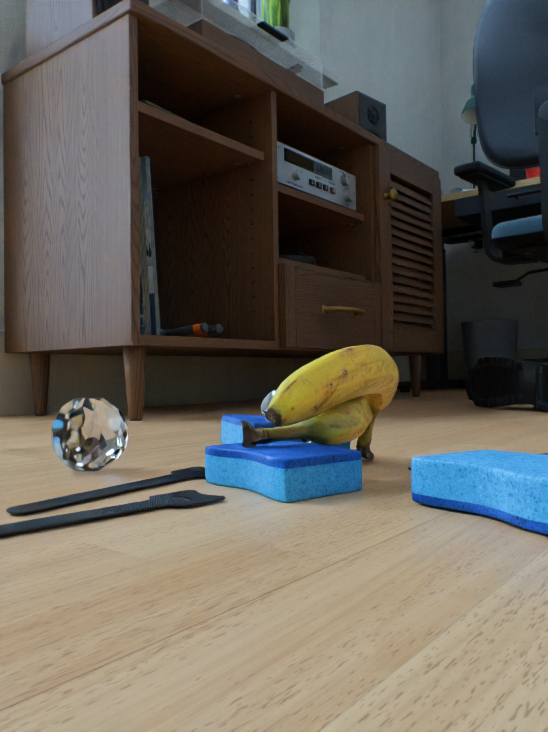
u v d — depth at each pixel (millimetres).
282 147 1439
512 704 146
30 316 1236
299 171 1462
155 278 1109
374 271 1681
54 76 1185
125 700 151
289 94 1377
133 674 164
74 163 1144
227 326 1426
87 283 1119
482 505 333
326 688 156
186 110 1445
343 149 1715
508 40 1498
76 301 1140
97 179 1101
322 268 1525
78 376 1454
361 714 143
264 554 274
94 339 1107
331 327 1475
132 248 1046
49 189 1195
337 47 2382
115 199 1070
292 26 2368
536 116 1440
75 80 1143
